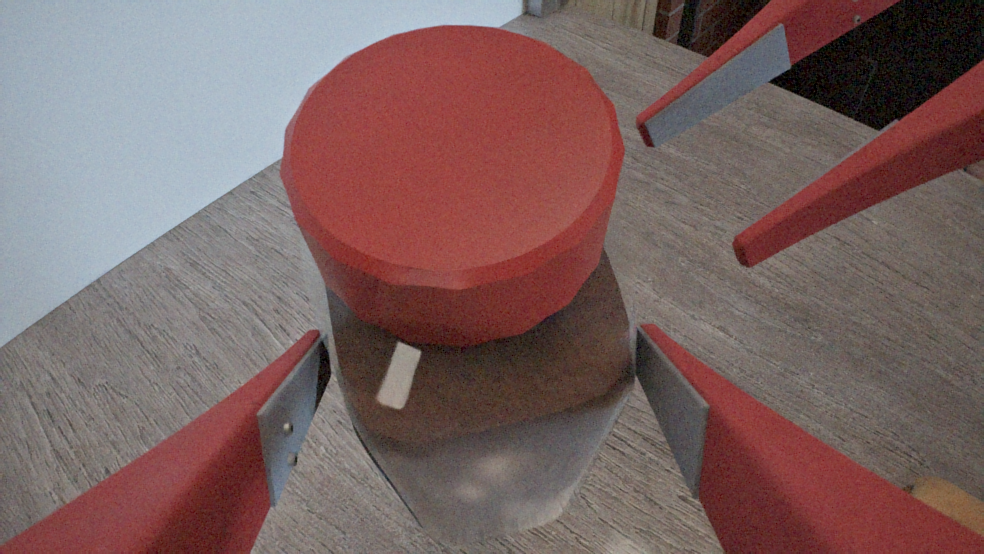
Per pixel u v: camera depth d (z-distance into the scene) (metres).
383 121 0.122
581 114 0.122
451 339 0.125
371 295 0.116
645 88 0.773
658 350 0.138
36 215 0.511
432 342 0.127
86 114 0.505
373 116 0.122
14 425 0.488
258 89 0.629
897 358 0.518
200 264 0.600
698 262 0.591
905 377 0.506
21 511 0.441
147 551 0.069
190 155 0.606
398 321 0.121
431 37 0.133
